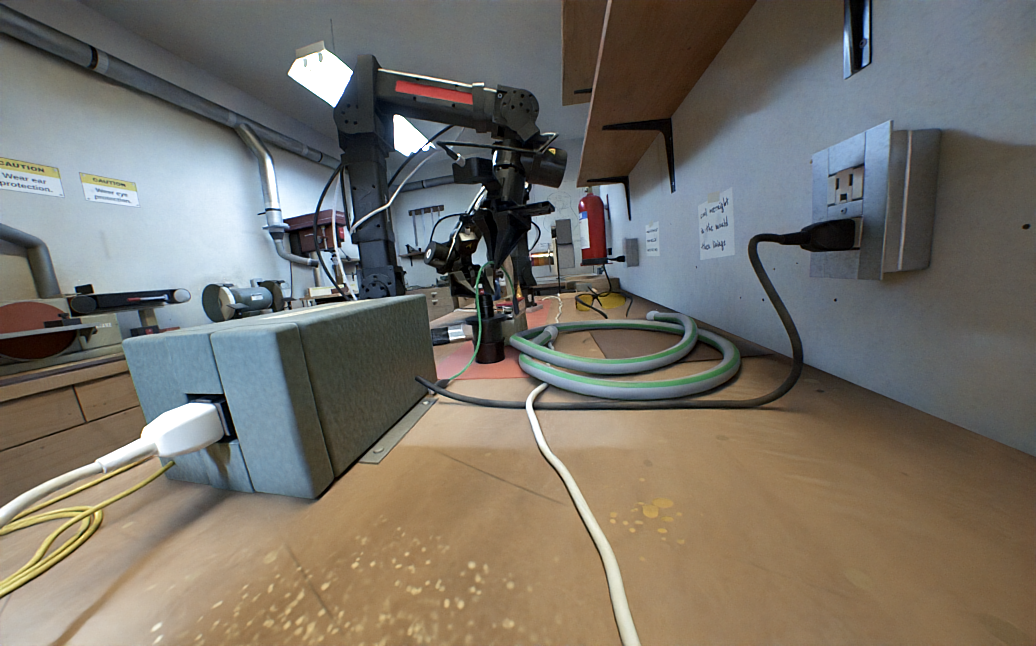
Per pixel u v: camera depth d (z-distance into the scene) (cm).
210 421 16.8
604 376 35.0
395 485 19.0
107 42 119.5
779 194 34.7
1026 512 10.9
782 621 9.1
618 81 50.5
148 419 18.9
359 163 42.7
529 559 13.0
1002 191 15.1
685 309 68.9
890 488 13.6
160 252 141.3
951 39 16.5
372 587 12.0
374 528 15.4
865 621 8.6
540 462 20.4
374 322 25.3
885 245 19.0
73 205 110.3
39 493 10.5
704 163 53.0
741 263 44.6
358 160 42.5
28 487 65.5
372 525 15.6
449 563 13.1
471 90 42.8
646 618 10.0
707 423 22.4
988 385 16.3
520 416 27.4
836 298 27.8
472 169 37.9
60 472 71.2
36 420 68.1
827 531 12.0
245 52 155.0
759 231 39.4
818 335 30.4
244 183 188.2
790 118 31.3
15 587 11.6
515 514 15.9
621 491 16.7
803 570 10.6
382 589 11.9
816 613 9.1
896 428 18.1
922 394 20.2
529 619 10.4
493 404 29.6
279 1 128.9
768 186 36.6
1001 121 14.8
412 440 24.6
